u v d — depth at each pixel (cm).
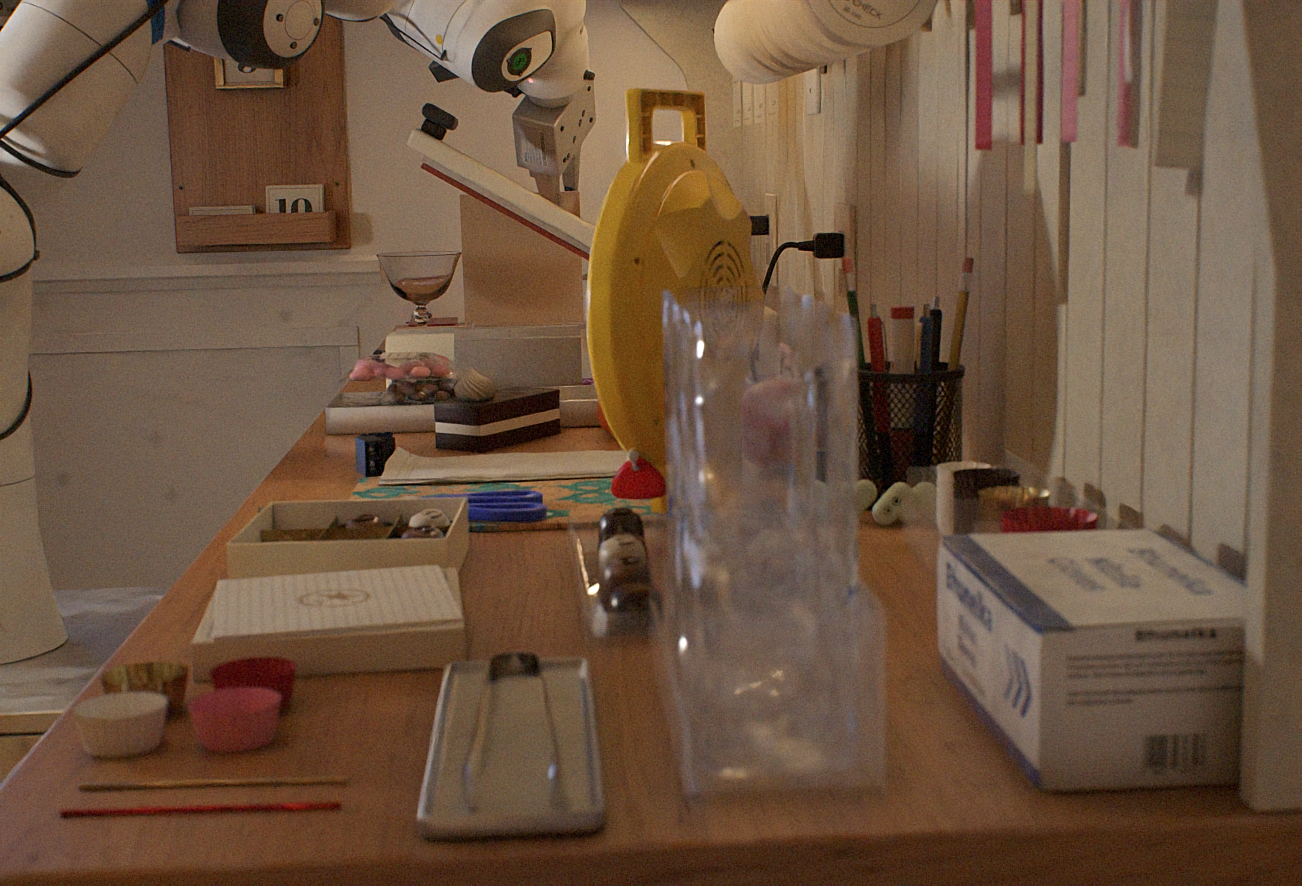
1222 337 83.9
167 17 146.7
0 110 140.1
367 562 102.9
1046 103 111.5
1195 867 66.5
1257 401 65.4
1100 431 103.0
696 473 122.6
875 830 65.9
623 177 117.8
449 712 79.8
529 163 204.3
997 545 83.0
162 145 273.1
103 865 64.2
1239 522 82.5
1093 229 102.9
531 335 181.2
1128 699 68.8
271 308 278.2
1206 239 85.5
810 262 210.8
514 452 153.8
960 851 65.8
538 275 217.1
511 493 127.8
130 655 92.0
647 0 272.1
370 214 276.8
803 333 218.2
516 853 64.7
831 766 72.9
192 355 278.5
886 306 165.3
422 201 277.1
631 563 98.2
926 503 119.5
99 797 71.2
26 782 73.1
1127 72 73.2
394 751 76.0
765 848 65.2
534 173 205.5
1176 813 66.9
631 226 115.6
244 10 147.4
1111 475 101.0
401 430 166.2
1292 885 66.8
